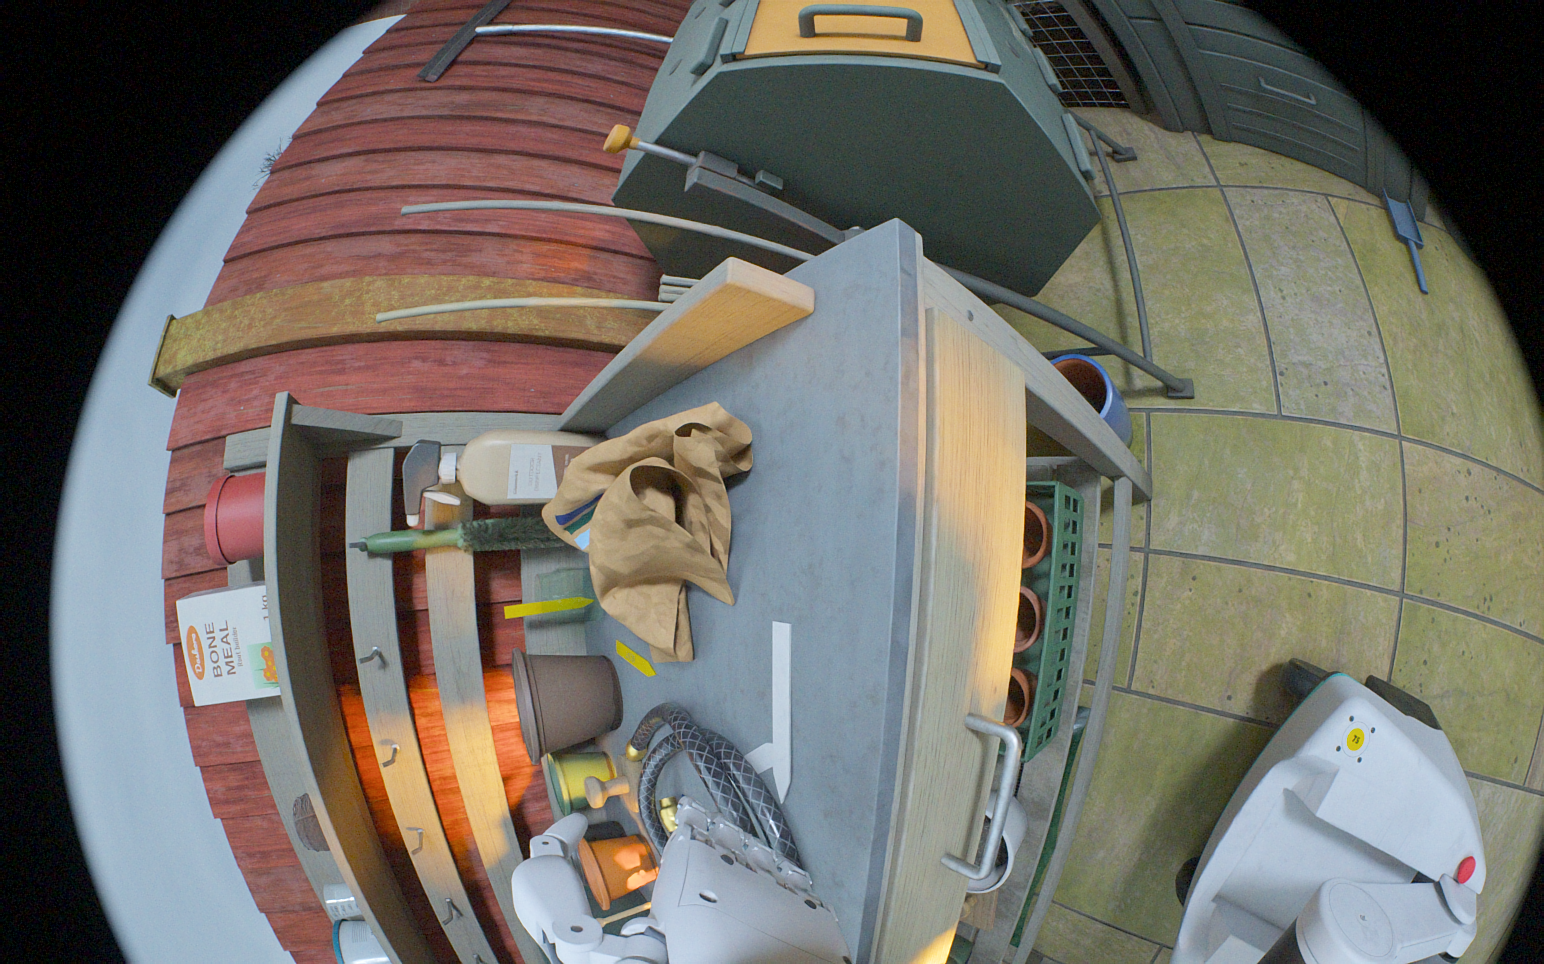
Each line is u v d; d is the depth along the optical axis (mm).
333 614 435
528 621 585
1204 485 680
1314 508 504
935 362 211
